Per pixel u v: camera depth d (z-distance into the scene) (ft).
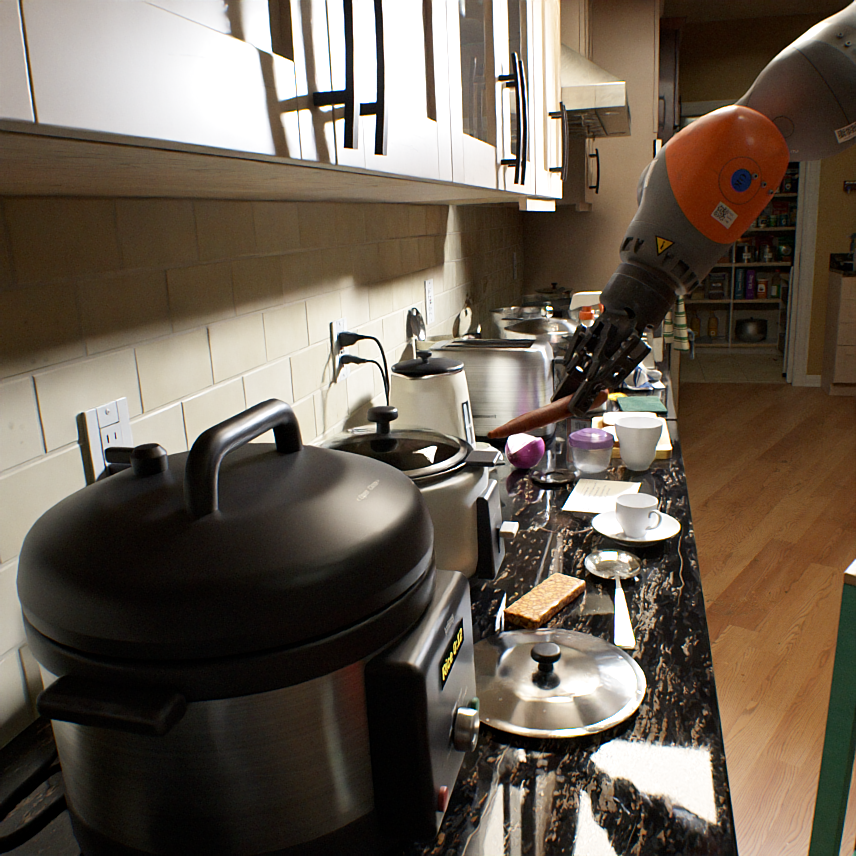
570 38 9.500
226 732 1.521
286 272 4.065
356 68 1.729
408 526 1.747
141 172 1.741
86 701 1.446
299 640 1.514
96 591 1.483
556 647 2.465
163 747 1.528
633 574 3.175
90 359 2.625
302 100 1.709
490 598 3.076
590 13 10.645
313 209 4.369
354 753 1.657
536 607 2.888
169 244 3.044
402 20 2.474
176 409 3.124
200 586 1.464
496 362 5.032
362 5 2.123
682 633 2.745
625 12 10.804
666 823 1.881
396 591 1.668
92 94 1.054
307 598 1.513
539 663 2.464
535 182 5.437
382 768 1.690
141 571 1.497
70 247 2.507
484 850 1.831
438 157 2.855
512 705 2.317
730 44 18.097
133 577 1.486
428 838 1.715
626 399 6.093
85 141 1.142
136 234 2.840
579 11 9.401
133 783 1.573
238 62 1.435
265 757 1.554
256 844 1.600
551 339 6.646
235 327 3.566
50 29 0.971
